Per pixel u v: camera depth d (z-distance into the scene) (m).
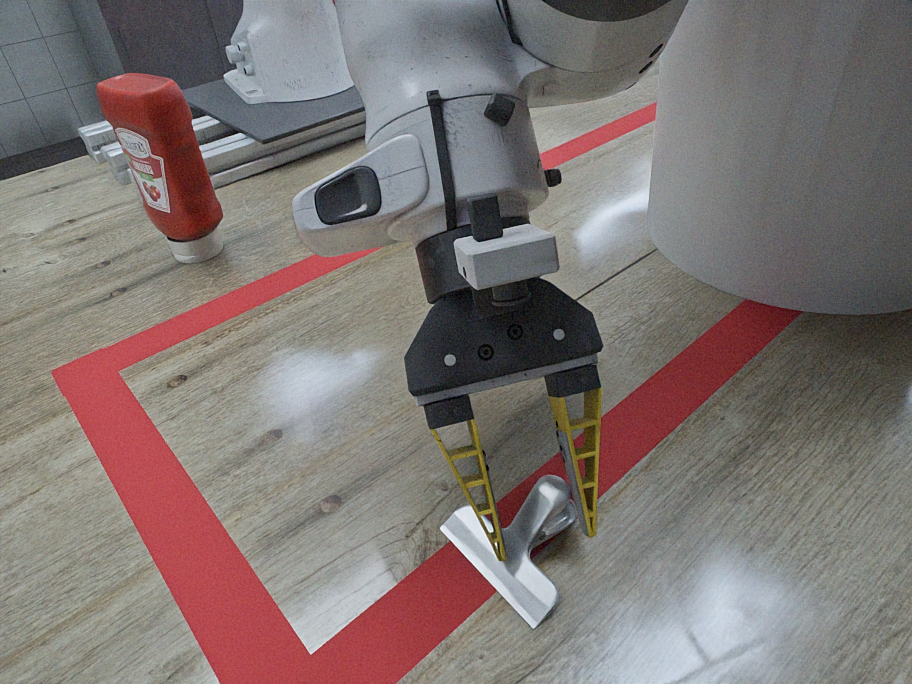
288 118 0.787
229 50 0.859
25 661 0.312
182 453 0.414
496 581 0.324
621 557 0.332
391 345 0.487
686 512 0.350
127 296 0.573
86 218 0.710
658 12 0.262
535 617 0.307
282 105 0.830
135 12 2.879
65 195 0.766
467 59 0.293
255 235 0.647
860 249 0.438
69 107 3.390
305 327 0.514
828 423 0.393
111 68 3.093
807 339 0.456
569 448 0.319
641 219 0.613
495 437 0.404
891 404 0.401
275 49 0.808
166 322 0.535
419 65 0.292
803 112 0.398
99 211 0.722
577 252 0.574
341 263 0.590
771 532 0.336
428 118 0.287
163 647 0.312
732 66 0.416
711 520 0.345
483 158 0.287
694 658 0.289
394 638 0.306
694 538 0.337
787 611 0.303
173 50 3.049
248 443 0.417
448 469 0.387
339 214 0.291
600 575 0.324
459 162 0.286
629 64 0.306
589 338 0.315
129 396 0.463
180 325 0.530
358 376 0.461
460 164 0.286
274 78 0.827
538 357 0.311
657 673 0.285
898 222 0.421
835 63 0.373
